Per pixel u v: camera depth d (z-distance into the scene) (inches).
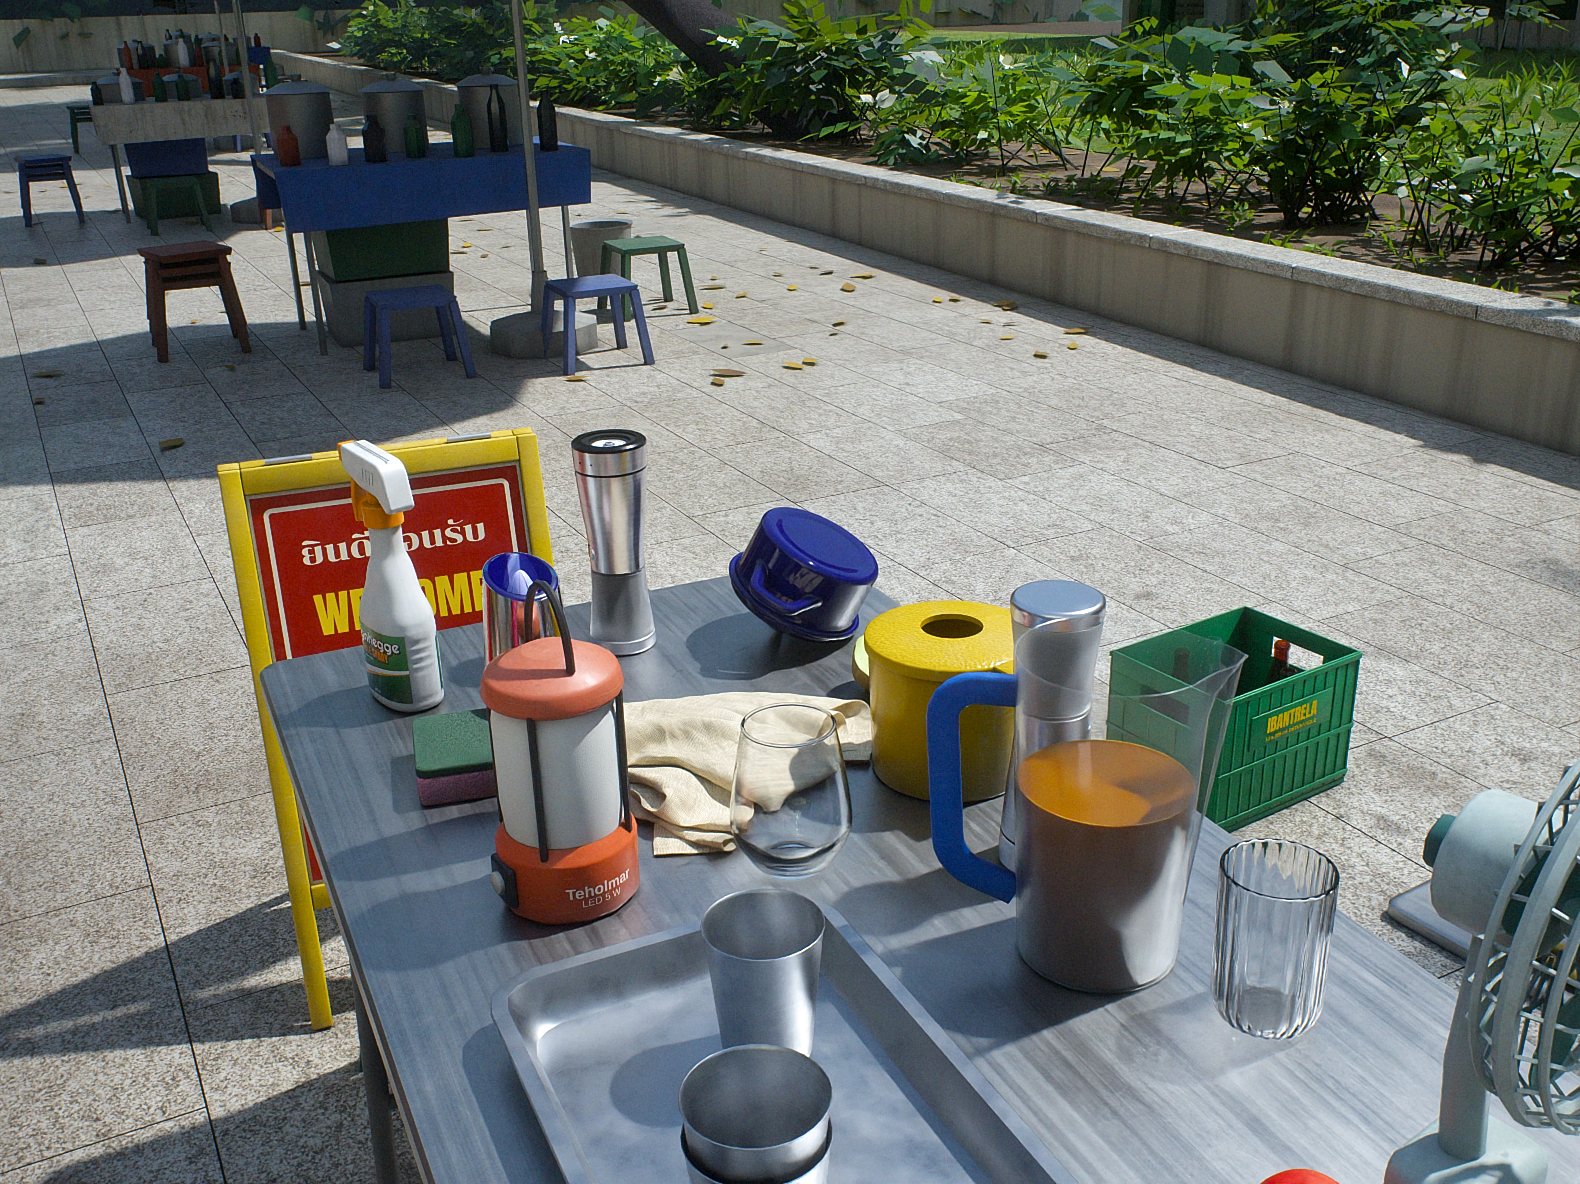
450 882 41.44
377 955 38.38
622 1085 33.55
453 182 233.43
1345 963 37.09
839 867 41.66
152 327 233.83
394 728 50.19
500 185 236.57
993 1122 30.92
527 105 225.18
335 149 226.93
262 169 241.09
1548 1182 30.27
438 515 81.46
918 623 45.34
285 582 79.15
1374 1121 31.99
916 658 43.36
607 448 52.13
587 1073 33.95
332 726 50.44
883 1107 32.70
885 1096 33.02
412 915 40.00
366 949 38.64
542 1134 32.24
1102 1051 34.28
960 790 36.47
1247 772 98.34
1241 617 109.07
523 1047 33.11
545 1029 35.39
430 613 50.62
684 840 42.97
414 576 50.46
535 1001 35.45
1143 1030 34.93
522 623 40.94
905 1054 33.90
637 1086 33.51
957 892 40.38
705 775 45.14
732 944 34.46
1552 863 21.73
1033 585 39.47
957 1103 32.04
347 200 227.59
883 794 45.34
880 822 43.84
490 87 238.30
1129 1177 30.67
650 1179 30.89
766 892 34.38
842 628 55.15
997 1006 35.87
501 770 38.54
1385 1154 31.10
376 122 229.59
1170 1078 33.39
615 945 36.53
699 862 42.07
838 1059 34.19
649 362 225.60
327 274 242.69
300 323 255.26
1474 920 24.97
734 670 53.78
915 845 42.63
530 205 230.48
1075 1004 35.87
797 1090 27.98
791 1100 28.12
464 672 54.18
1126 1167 30.93
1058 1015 35.51
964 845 37.07
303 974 81.83
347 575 80.20
